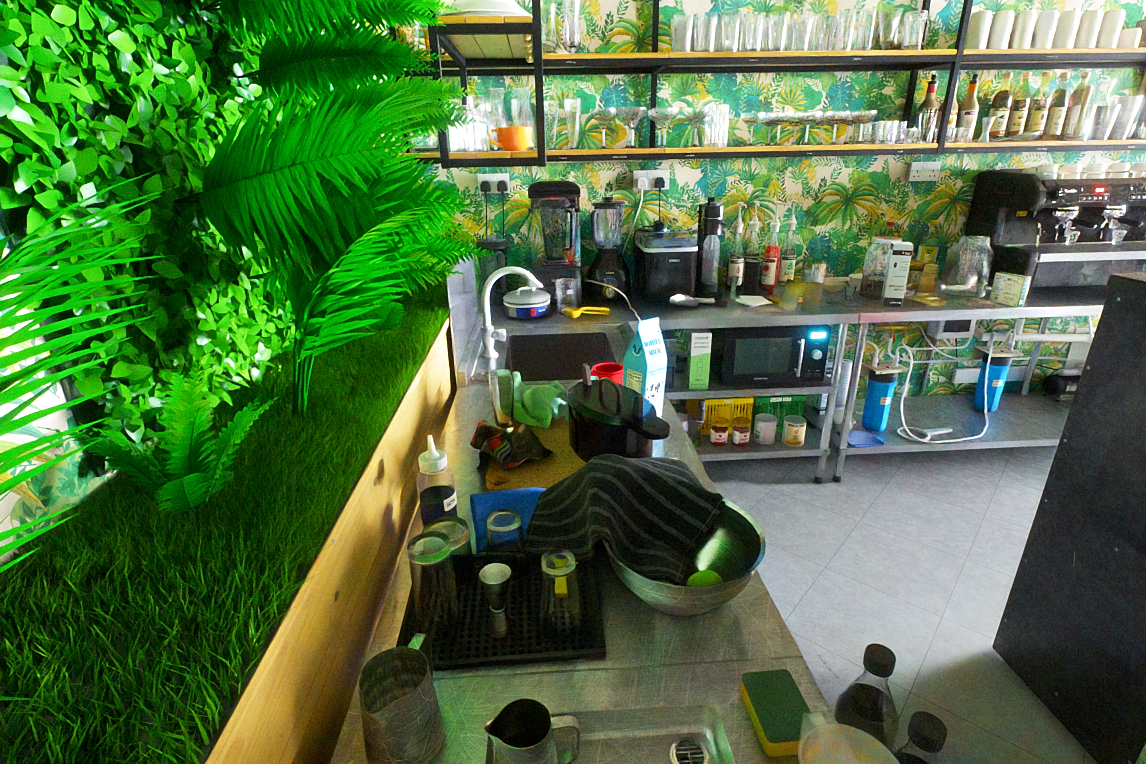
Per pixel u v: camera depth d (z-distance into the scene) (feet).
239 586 2.069
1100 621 4.977
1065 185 8.339
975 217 9.495
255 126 2.979
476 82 8.664
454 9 5.035
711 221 8.578
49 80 2.333
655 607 2.922
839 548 7.822
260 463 2.899
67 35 2.432
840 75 8.917
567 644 2.789
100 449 2.229
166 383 2.987
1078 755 5.133
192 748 1.521
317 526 2.400
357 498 2.807
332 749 2.498
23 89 2.254
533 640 2.816
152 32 2.972
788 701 2.377
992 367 9.915
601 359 7.838
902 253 8.213
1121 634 4.796
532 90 8.747
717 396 8.633
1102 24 8.054
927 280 9.209
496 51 7.009
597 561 3.367
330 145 2.881
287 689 2.099
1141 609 4.624
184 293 3.287
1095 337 4.924
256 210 2.883
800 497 8.971
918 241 9.947
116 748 1.524
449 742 2.351
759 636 2.831
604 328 7.842
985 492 9.011
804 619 6.661
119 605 2.067
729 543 3.231
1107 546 4.888
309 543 2.301
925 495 8.963
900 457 10.061
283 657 2.077
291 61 3.686
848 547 7.838
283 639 1.995
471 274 7.328
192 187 3.335
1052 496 5.407
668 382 8.793
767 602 3.041
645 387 4.892
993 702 5.633
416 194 3.122
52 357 1.175
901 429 9.588
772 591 7.088
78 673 1.801
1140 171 8.389
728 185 9.423
